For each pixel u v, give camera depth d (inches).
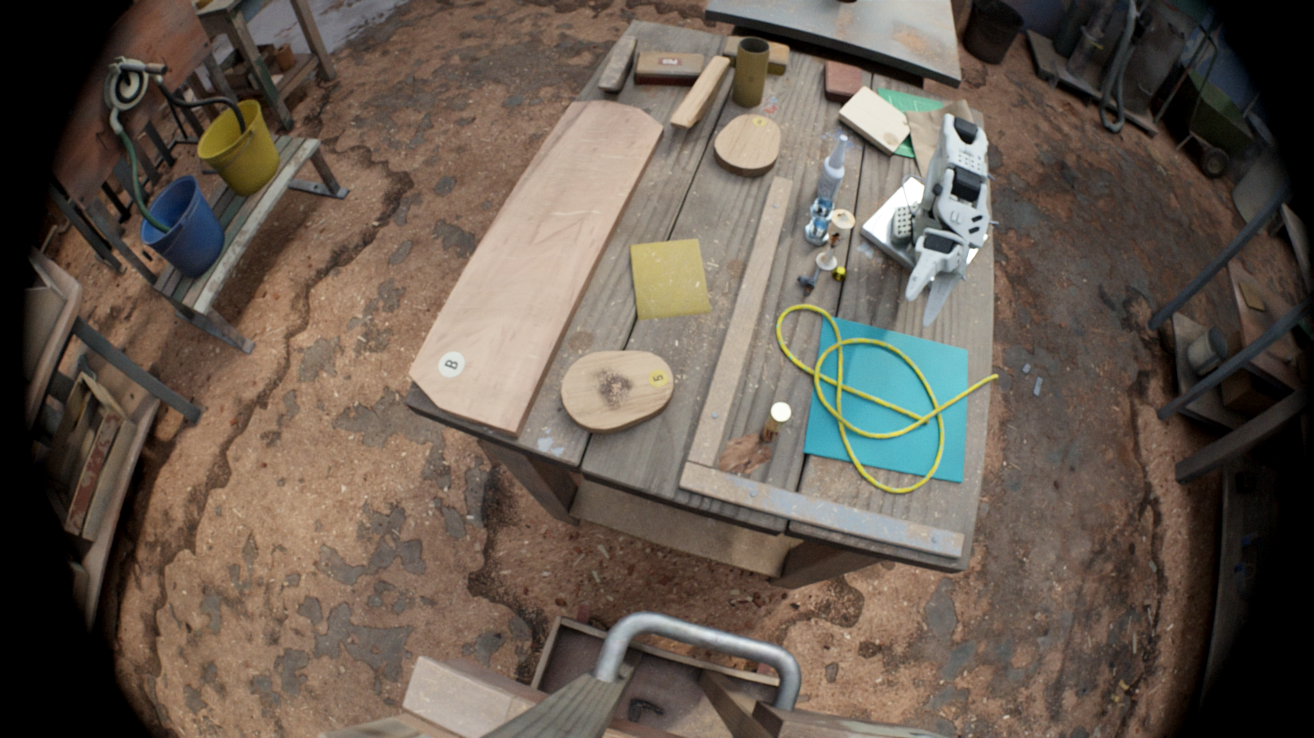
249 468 57.81
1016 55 99.41
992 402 63.60
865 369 27.80
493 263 29.33
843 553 31.88
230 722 42.72
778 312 29.27
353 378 63.65
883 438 26.24
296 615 50.54
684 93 36.69
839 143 28.77
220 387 61.68
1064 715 45.62
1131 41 73.79
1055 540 55.70
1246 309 47.28
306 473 58.12
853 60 41.52
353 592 52.52
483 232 73.10
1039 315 69.30
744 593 53.66
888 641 51.73
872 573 55.07
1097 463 59.78
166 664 44.29
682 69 36.12
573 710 11.84
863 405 26.97
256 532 54.36
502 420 25.61
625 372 26.83
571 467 26.30
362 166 79.25
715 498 24.82
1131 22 65.94
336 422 61.10
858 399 27.10
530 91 86.00
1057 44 96.49
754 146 33.40
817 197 32.75
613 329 28.70
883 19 40.17
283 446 59.39
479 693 16.97
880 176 33.75
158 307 67.69
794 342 28.54
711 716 42.80
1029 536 56.12
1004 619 51.96
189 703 42.53
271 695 45.58
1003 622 51.81
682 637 19.70
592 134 33.57
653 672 44.60
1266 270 77.96
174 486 55.09
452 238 72.69
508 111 83.81
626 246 30.91
